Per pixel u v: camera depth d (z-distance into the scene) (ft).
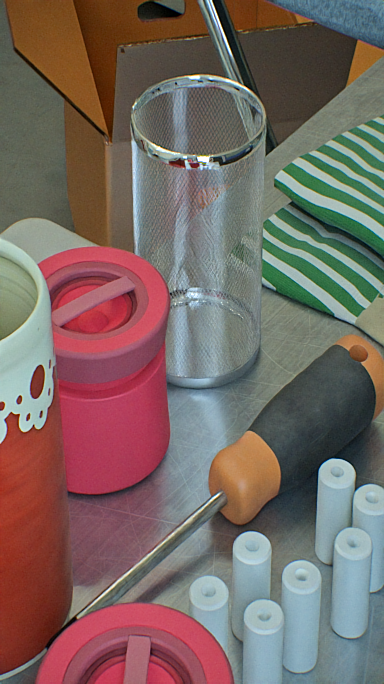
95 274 2.486
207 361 2.664
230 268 2.748
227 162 2.449
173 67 6.659
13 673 2.186
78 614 2.221
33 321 2.032
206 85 2.616
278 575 2.323
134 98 6.762
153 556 2.291
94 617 1.964
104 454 2.408
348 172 2.913
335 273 2.795
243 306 2.586
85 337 2.361
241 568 2.178
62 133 9.264
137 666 1.909
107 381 2.355
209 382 2.613
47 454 2.109
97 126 6.971
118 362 2.342
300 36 6.671
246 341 2.702
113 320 2.432
